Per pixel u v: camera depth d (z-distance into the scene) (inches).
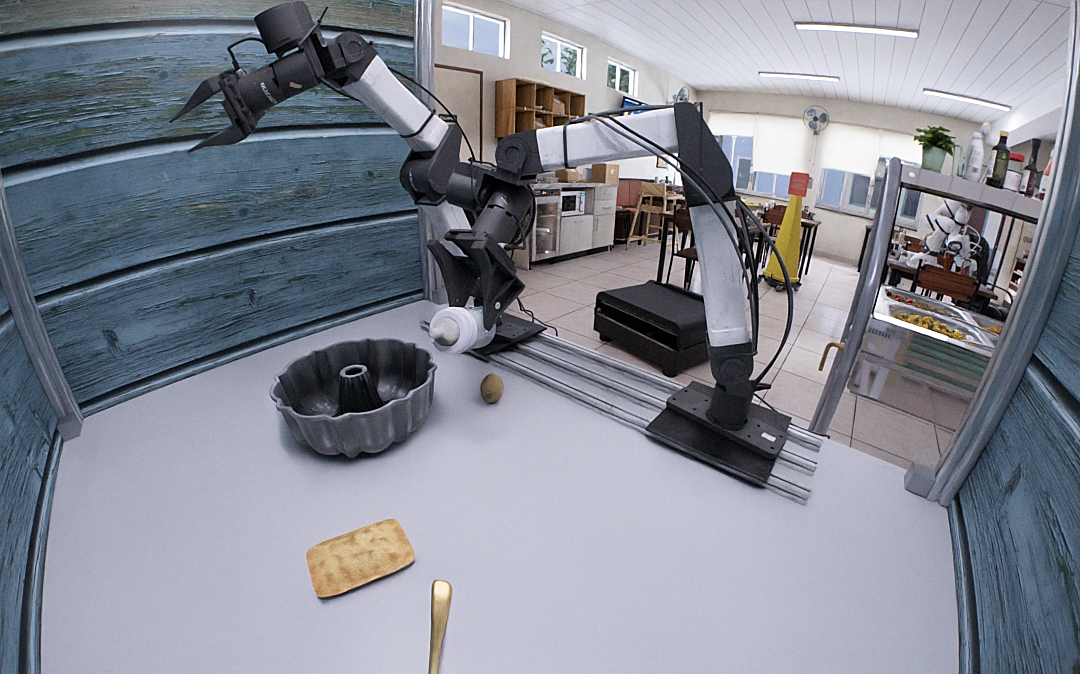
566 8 137.07
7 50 10.29
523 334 34.97
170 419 23.18
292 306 34.70
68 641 8.67
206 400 25.76
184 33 19.35
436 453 22.72
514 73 149.65
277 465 20.59
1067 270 10.42
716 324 20.93
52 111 14.44
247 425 23.60
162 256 24.33
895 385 33.93
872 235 45.51
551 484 20.87
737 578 15.36
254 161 27.69
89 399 21.90
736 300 20.18
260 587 13.71
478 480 20.93
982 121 147.02
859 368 36.27
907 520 17.04
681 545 17.20
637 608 14.39
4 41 9.87
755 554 16.43
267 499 18.22
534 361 33.42
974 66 92.80
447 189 22.20
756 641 12.62
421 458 22.25
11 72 11.13
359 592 14.37
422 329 38.52
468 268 23.44
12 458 11.67
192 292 27.08
